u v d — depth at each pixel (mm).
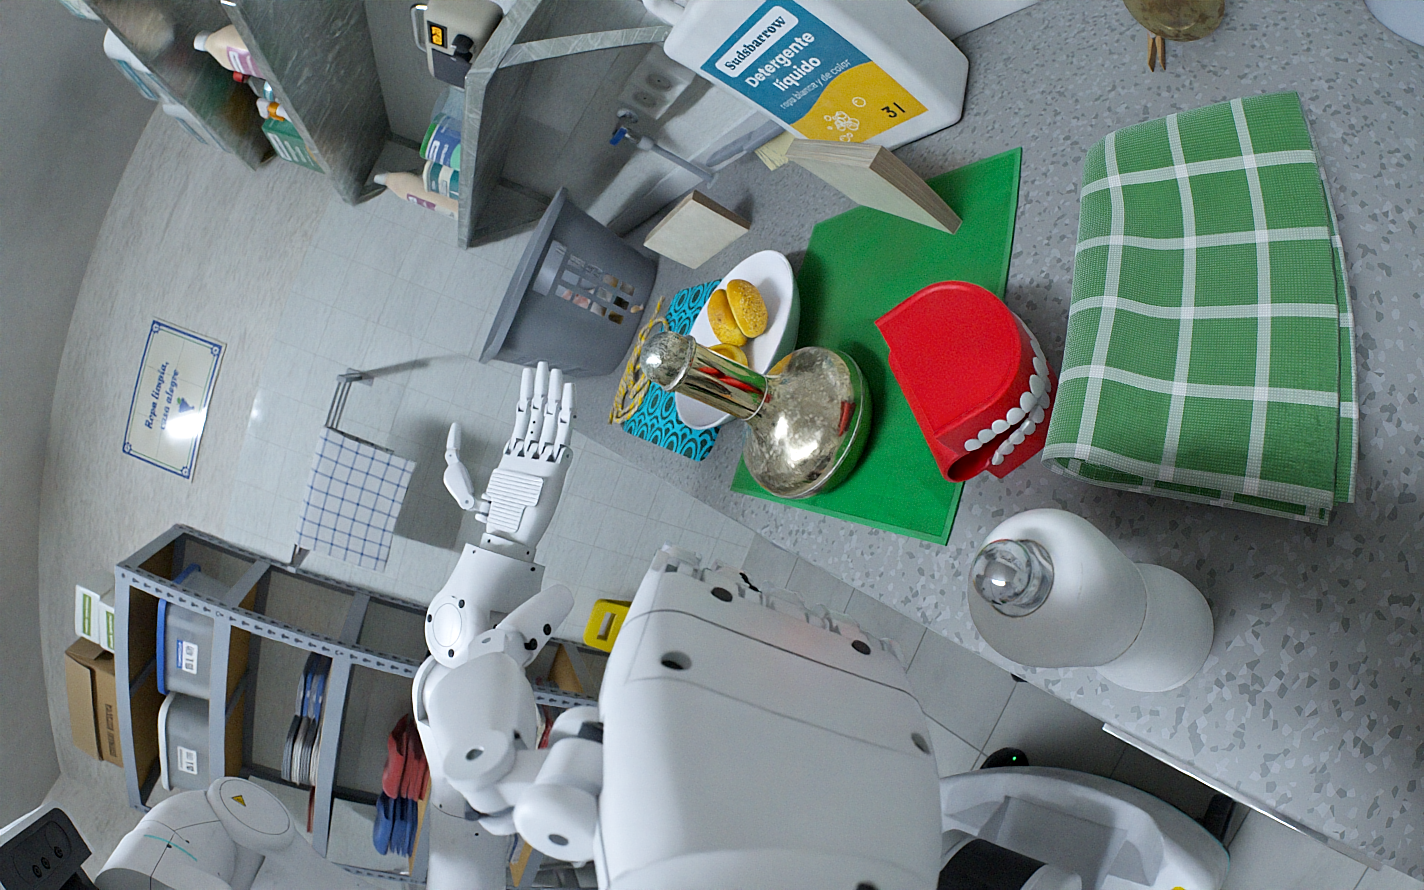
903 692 117
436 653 441
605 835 72
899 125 475
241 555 1353
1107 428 219
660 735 82
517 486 501
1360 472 123
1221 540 187
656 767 77
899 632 1364
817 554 455
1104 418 220
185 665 1055
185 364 1197
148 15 413
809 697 103
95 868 818
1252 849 441
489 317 1570
